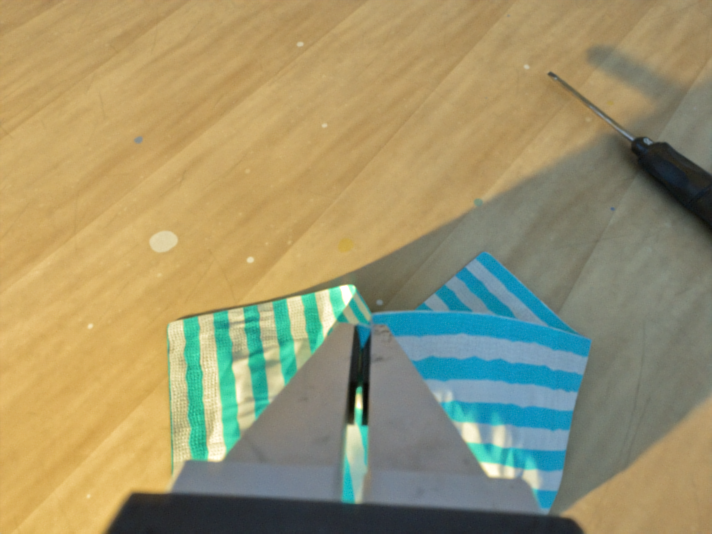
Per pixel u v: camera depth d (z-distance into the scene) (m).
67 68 0.385
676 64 0.368
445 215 0.316
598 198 0.318
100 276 0.303
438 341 0.183
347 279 0.297
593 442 0.252
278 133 0.350
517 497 0.080
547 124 0.346
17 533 0.242
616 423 0.256
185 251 0.309
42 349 0.283
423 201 0.321
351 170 0.334
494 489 0.081
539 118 0.349
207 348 0.279
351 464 0.247
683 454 0.249
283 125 0.354
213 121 0.357
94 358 0.280
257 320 0.286
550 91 0.360
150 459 0.255
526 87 0.363
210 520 0.062
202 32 0.400
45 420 0.265
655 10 0.394
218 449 0.254
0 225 0.322
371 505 0.065
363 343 0.144
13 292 0.300
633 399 0.261
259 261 0.305
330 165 0.336
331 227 0.314
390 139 0.345
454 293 0.290
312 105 0.361
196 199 0.327
